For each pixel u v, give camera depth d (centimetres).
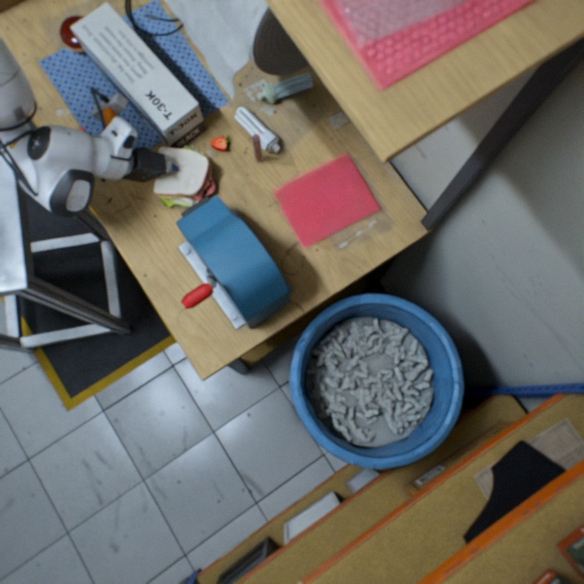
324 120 143.7
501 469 116.5
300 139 142.5
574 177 88.6
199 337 131.4
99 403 213.8
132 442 210.8
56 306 153.1
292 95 145.0
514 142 96.3
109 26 133.8
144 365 216.8
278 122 143.3
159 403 213.9
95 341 218.0
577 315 110.3
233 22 90.0
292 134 142.7
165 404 213.9
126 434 211.4
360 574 112.2
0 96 95.3
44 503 206.2
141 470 208.8
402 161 138.4
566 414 119.3
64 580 201.2
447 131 112.6
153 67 131.9
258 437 211.8
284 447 211.2
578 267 101.0
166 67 145.8
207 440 211.3
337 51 59.2
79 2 149.3
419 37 58.7
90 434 211.3
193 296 104.6
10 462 209.0
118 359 216.6
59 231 227.0
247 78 145.8
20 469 208.5
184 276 134.5
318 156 141.6
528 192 100.8
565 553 76.6
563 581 73.2
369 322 152.8
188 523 205.3
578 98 79.1
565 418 119.1
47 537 203.9
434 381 148.2
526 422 119.8
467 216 125.4
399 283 197.2
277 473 209.2
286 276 134.9
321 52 59.2
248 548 194.6
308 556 148.0
